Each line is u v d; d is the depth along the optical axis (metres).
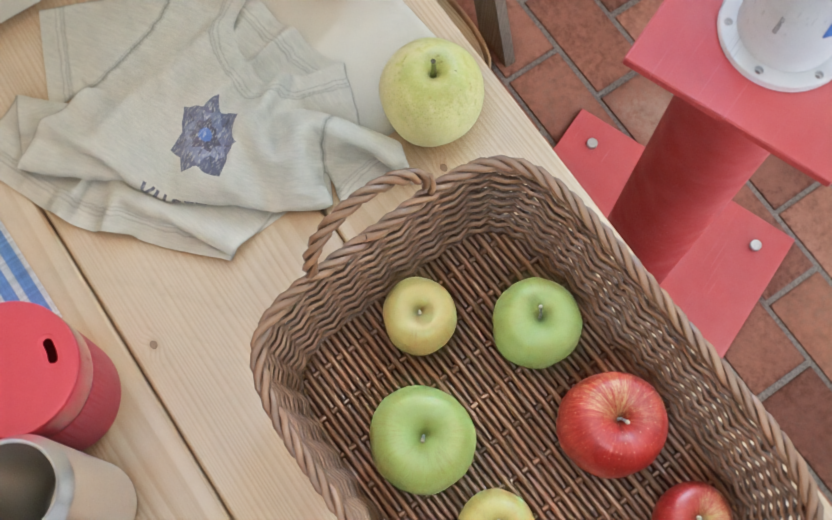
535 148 0.840
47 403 0.654
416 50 0.782
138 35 0.862
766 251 1.727
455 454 0.694
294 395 0.737
